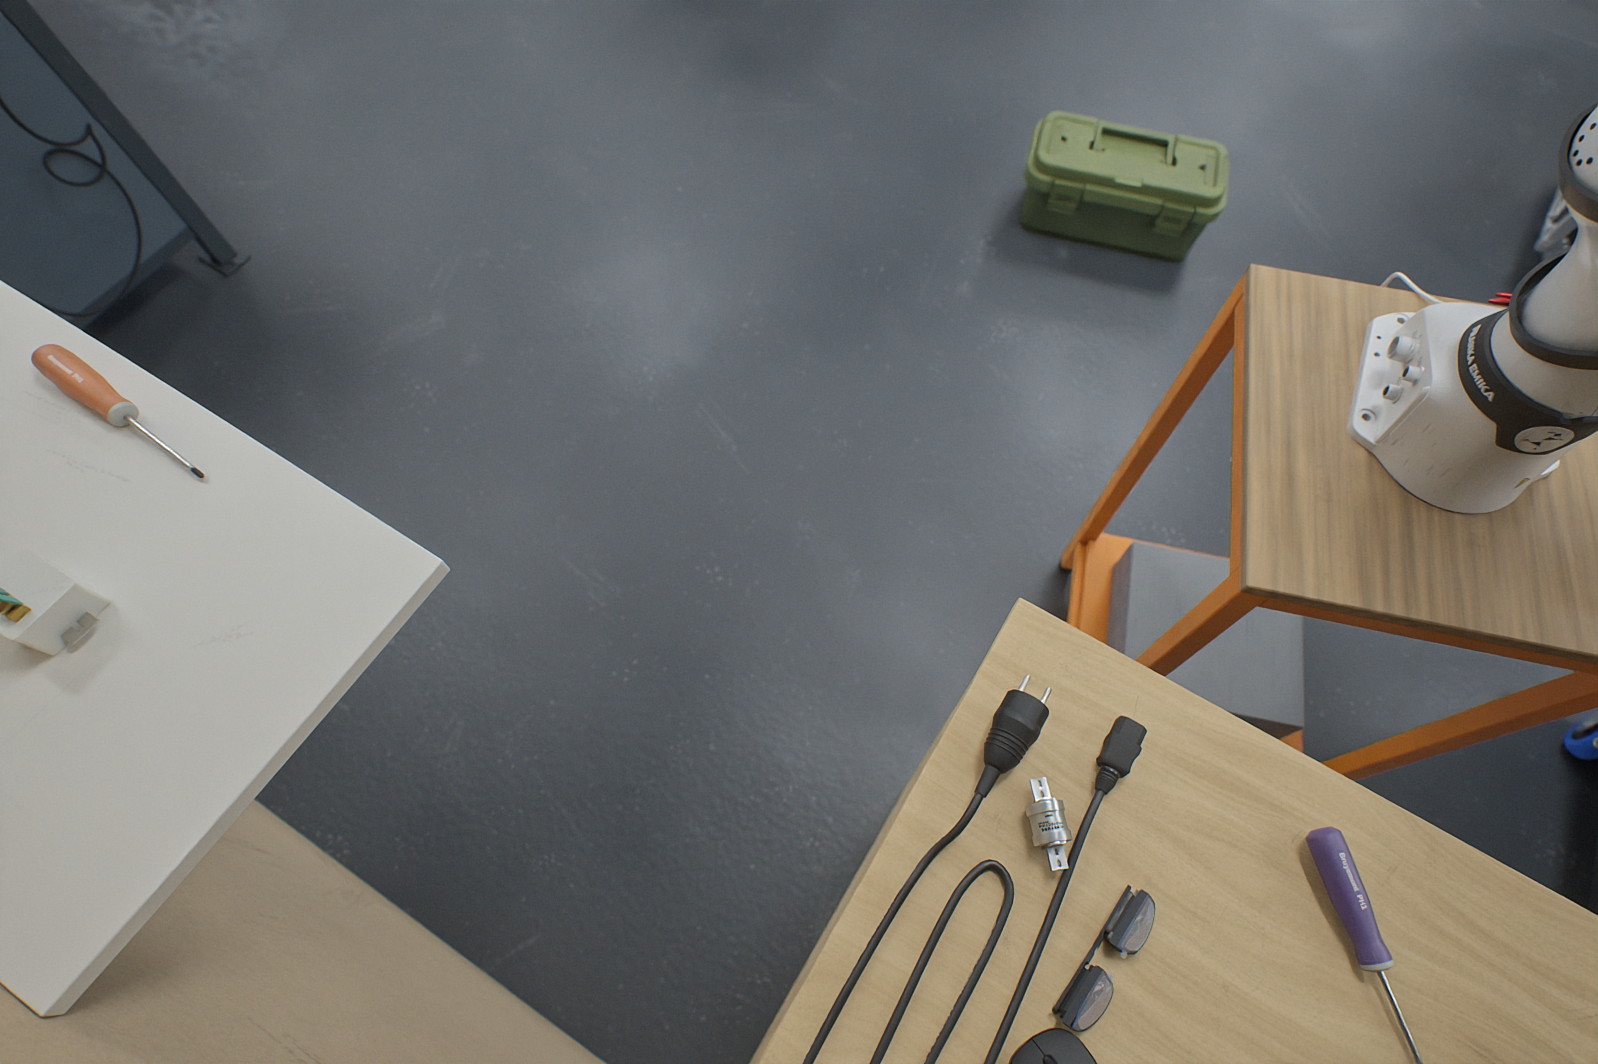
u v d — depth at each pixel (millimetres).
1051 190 1875
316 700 644
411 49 2221
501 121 2121
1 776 618
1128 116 2164
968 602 1624
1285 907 670
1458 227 2030
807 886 1416
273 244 1950
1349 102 2198
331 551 693
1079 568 1512
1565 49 2286
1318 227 2023
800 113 2148
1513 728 951
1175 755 717
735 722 1525
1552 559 809
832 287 1924
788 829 1452
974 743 719
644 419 1776
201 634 663
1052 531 1688
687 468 1731
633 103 2153
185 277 1907
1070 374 1840
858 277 1937
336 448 1737
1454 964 656
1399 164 2111
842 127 2130
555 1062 1150
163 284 1898
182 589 678
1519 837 1467
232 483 717
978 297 1920
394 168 2051
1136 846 687
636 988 1351
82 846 600
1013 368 1843
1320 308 926
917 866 673
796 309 1898
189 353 1825
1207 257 1980
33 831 603
